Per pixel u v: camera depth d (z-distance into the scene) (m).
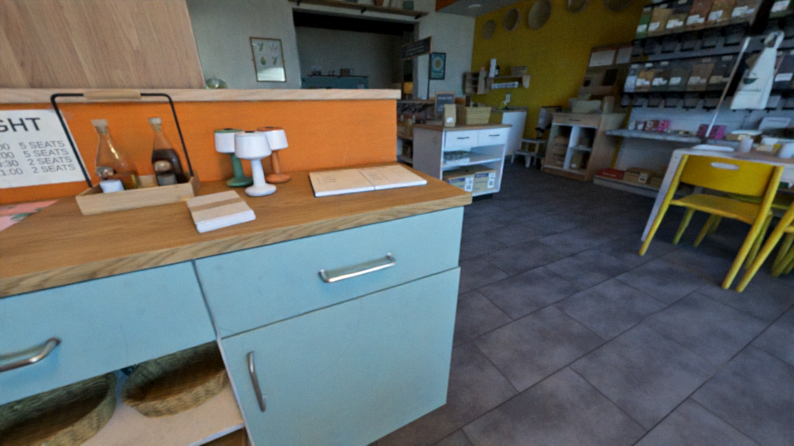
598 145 3.753
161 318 0.489
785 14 2.274
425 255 0.707
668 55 3.264
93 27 0.702
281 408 0.680
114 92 0.588
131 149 0.730
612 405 1.085
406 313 0.752
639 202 3.144
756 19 2.444
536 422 1.031
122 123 0.705
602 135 3.714
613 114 3.648
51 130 0.656
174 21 0.759
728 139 2.725
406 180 0.767
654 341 1.365
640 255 2.099
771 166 1.484
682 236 2.377
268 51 4.533
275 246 0.532
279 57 4.625
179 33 0.773
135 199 0.612
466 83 6.043
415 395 0.905
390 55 9.259
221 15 4.145
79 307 0.432
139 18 0.730
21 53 0.670
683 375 1.198
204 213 0.533
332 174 0.836
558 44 4.429
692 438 0.978
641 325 1.461
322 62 8.476
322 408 0.741
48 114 0.645
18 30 0.655
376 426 0.873
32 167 0.664
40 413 0.696
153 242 0.469
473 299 1.662
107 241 0.474
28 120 0.635
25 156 0.653
